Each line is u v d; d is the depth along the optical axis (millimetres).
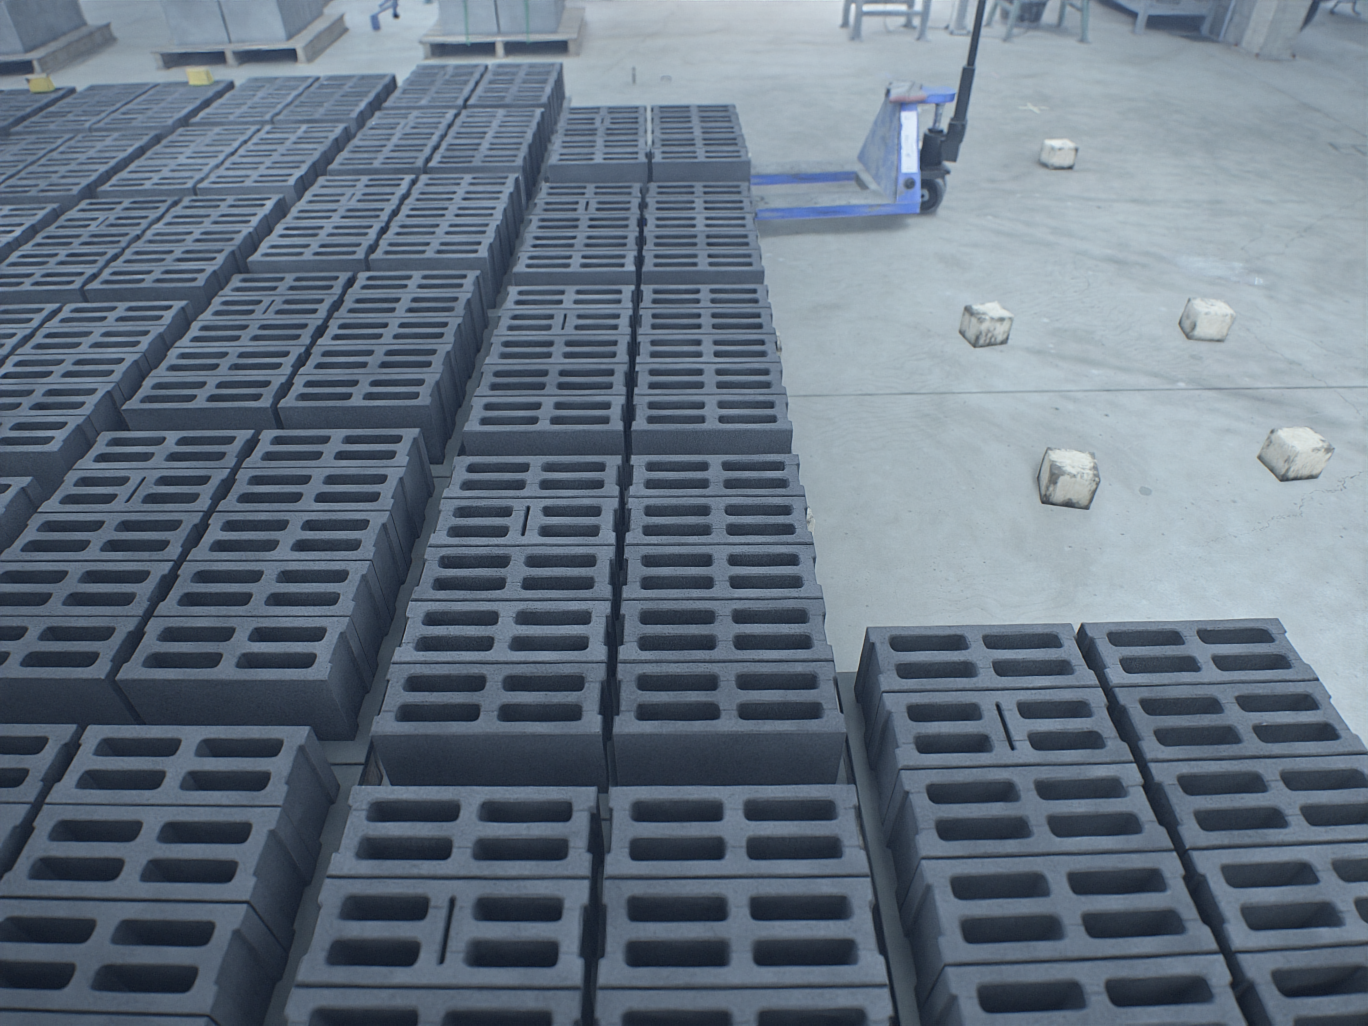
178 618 1632
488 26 5948
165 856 1272
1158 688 1501
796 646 1628
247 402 2185
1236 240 3704
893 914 1399
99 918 1200
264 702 1569
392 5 6943
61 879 1314
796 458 2000
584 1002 1166
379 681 1759
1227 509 2356
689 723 1454
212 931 1225
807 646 1624
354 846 1287
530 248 2863
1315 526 2302
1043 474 2390
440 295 2615
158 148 3691
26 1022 1094
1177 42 6481
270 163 3519
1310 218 3903
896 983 1317
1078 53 6160
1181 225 3820
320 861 1468
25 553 1768
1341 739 1416
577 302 2603
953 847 1284
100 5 7854
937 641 1611
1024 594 2119
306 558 1755
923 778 1372
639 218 3056
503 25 5948
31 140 3824
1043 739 1455
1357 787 1383
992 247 3627
